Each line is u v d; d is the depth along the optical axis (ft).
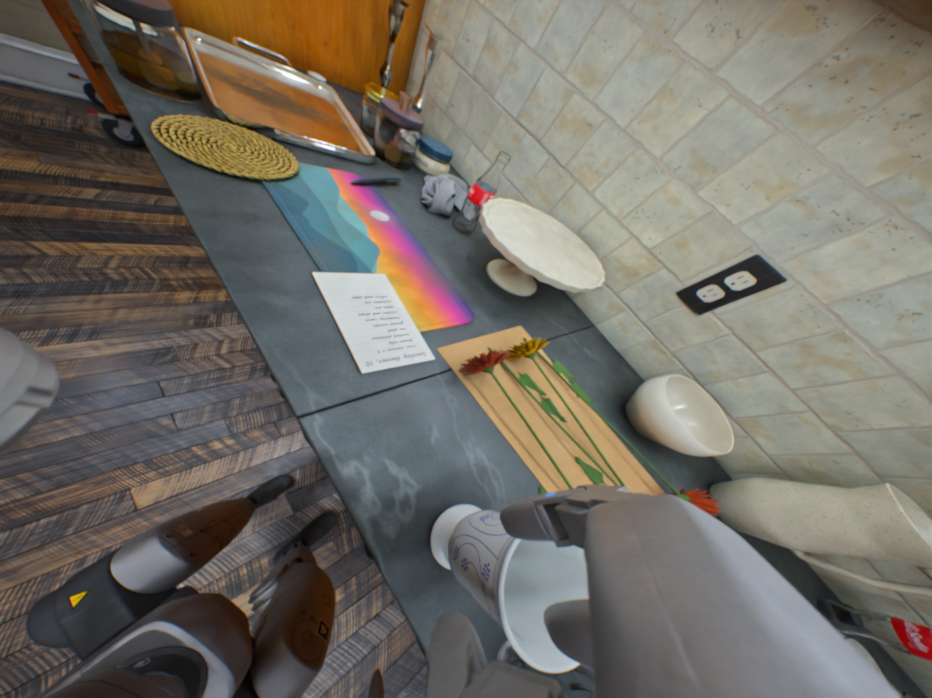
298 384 0.874
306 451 3.176
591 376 1.654
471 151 2.201
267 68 1.806
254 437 3.024
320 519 2.856
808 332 1.264
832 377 1.265
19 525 2.083
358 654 2.521
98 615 0.833
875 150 0.972
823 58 0.974
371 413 0.931
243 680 0.915
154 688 0.601
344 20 1.910
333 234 1.287
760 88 1.094
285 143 1.502
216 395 3.069
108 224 3.505
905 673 1.510
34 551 2.054
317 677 2.344
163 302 3.320
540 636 0.500
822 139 1.039
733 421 1.625
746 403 1.544
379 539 0.757
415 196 1.838
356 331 1.060
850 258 1.100
